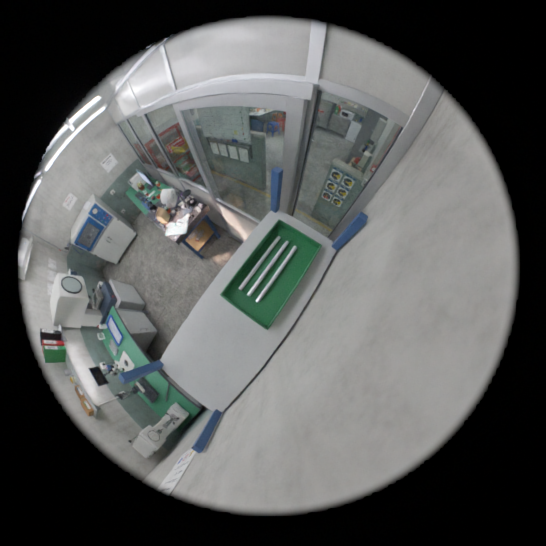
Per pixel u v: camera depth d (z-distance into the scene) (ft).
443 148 0.256
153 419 2.432
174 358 1.674
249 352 1.754
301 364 0.899
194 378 1.597
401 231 0.640
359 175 4.372
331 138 11.962
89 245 4.875
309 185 9.134
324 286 1.789
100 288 4.088
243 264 1.981
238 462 0.326
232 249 7.658
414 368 0.202
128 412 1.866
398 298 0.446
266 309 1.922
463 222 0.188
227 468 0.293
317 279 2.052
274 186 1.828
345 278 1.230
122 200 6.643
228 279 2.051
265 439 0.437
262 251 2.166
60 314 1.516
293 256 2.144
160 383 3.318
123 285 5.872
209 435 0.888
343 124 10.514
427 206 0.430
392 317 0.423
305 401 0.522
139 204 5.857
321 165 9.977
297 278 2.047
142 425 1.816
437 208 0.348
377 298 0.599
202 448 0.644
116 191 5.801
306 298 1.973
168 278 7.164
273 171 1.589
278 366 1.290
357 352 0.492
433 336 0.202
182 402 3.158
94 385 1.514
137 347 3.668
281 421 0.508
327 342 0.806
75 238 3.383
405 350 0.274
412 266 0.440
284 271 2.077
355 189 5.024
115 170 4.831
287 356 1.288
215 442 0.730
